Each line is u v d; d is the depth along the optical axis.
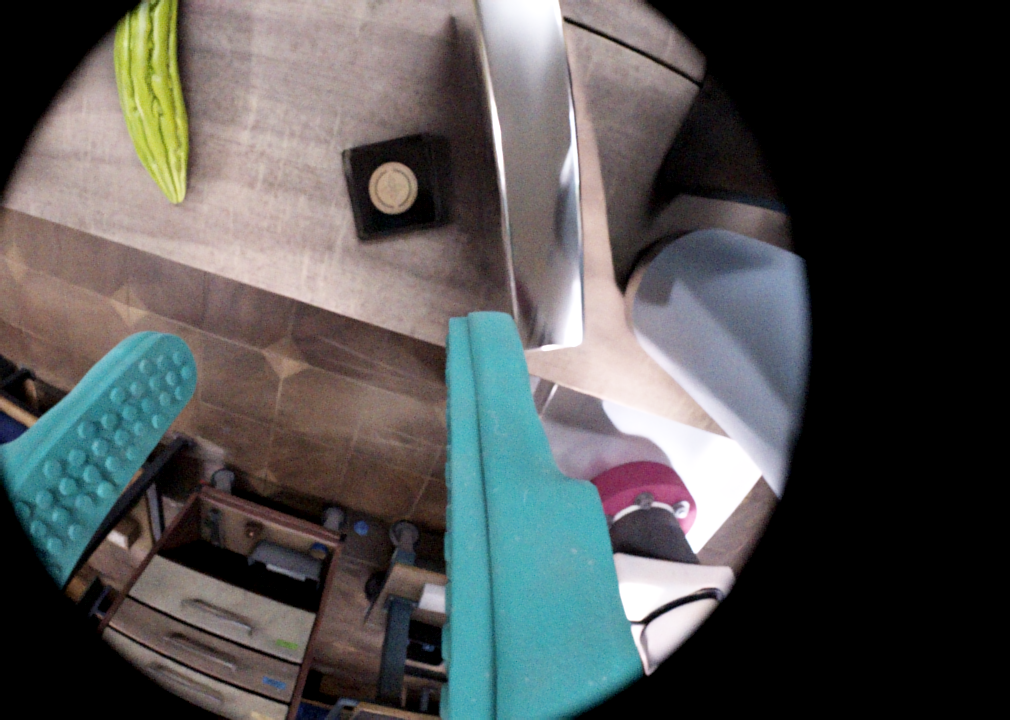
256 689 0.764
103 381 0.060
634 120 0.172
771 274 0.112
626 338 0.219
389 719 0.754
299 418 1.243
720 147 0.130
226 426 1.303
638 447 0.463
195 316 1.135
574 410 0.453
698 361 0.135
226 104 0.194
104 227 0.234
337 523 1.309
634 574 0.323
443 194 0.201
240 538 1.306
